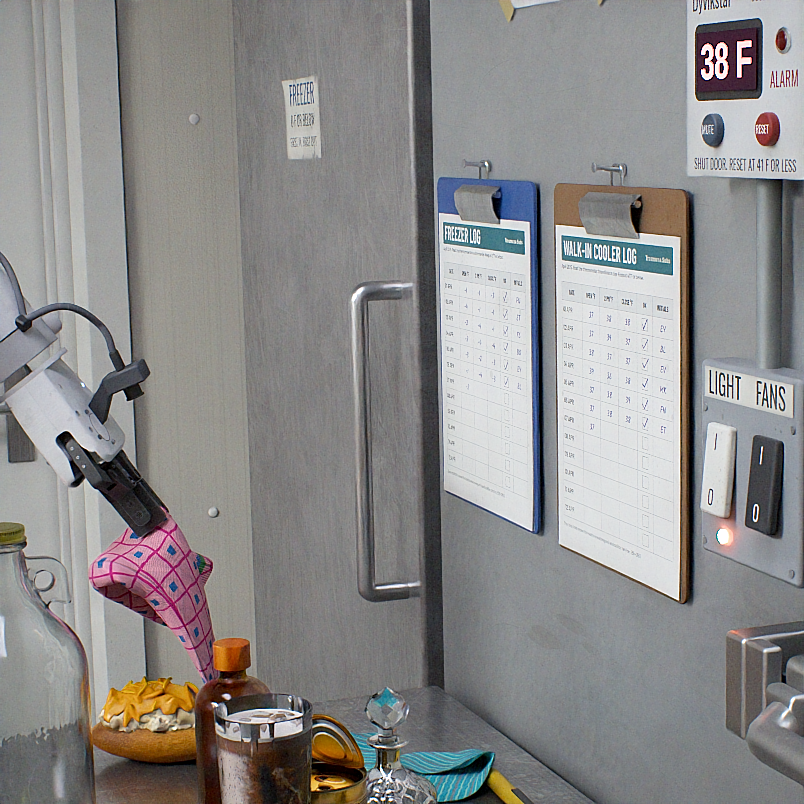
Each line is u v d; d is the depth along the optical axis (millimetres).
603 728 1578
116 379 1605
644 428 1447
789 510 1218
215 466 2837
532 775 1648
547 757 1694
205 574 1698
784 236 1253
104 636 2798
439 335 1868
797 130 1166
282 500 2520
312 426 2365
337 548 2305
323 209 2255
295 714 1382
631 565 1486
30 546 2915
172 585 1620
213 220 2783
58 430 1582
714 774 1401
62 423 1581
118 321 2739
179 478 2819
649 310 1424
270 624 2626
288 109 2356
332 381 2273
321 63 2219
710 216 1344
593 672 1588
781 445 1217
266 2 2413
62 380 1603
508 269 1671
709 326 1357
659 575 1441
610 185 1473
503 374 1700
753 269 1294
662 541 1433
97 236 2710
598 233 1491
